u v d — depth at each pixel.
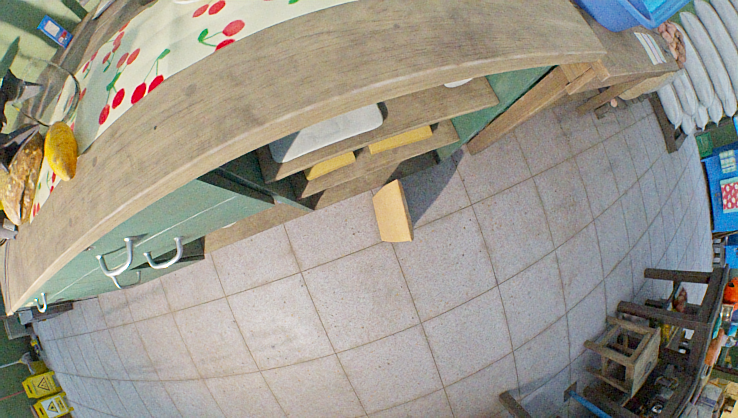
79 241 0.158
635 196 1.021
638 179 1.033
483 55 0.170
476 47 0.171
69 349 0.903
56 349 0.887
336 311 0.980
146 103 0.169
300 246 1.007
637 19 0.169
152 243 0.358
